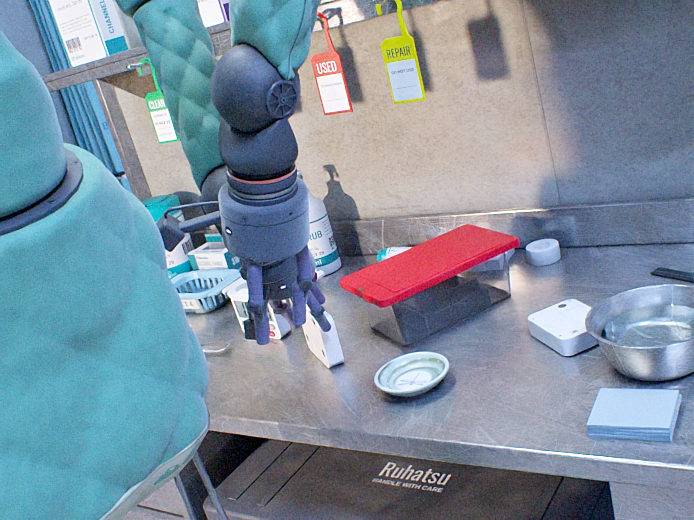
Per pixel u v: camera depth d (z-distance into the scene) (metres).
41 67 4.494
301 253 0.766
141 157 1.749
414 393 0.957
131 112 1.704
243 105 0.641
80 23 1.426
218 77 0.646
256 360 1.202
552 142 1.237
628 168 1.190
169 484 1.281
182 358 0.626
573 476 0.797
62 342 0.527
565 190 1.260
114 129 1.751
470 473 1.141
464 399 0.941
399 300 1.068
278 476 1.266
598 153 1.205
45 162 0.504
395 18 1.285
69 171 0.549
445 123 1.321
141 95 1.494
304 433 0.990
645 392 0.824
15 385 0.507
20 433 0.512
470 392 0.952
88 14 1.403
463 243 1.173
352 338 1.184
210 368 1.219
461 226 1.248
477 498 1.084
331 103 1.094
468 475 1.138
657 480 0.745
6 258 0.478
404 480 1.167
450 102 1.300
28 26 4.421
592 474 0.783
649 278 1.102
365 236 1.494
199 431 0.647
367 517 1.110
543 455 0.806
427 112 1.330
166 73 0.858
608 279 1.135
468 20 1.222
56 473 0.538
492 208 1.344
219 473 1.338
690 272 1.084
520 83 1.223
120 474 0.578
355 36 1.338
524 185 1.295
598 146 1.200
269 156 0.668
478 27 1.218
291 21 0.623
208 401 1.116
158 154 1.716
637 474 0.755
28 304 0.500
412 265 1.145
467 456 0.862
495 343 1.049
